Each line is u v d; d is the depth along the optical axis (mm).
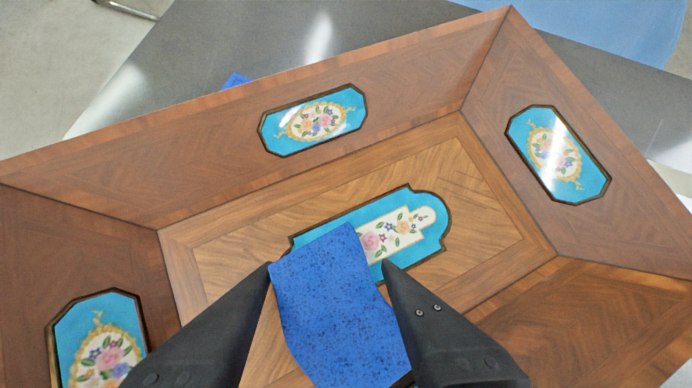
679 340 123
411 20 297
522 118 188
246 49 266
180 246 165
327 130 177
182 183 158
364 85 173
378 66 170
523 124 188
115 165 139
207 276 160
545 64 177
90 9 1197
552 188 181
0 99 1017
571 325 142
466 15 307
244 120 154
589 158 166
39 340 108
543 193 186
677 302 137
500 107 198
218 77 253
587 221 172
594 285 158
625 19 502
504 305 163
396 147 202
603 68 296
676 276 147
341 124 179
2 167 120
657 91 291
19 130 981
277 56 266
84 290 127
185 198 163
